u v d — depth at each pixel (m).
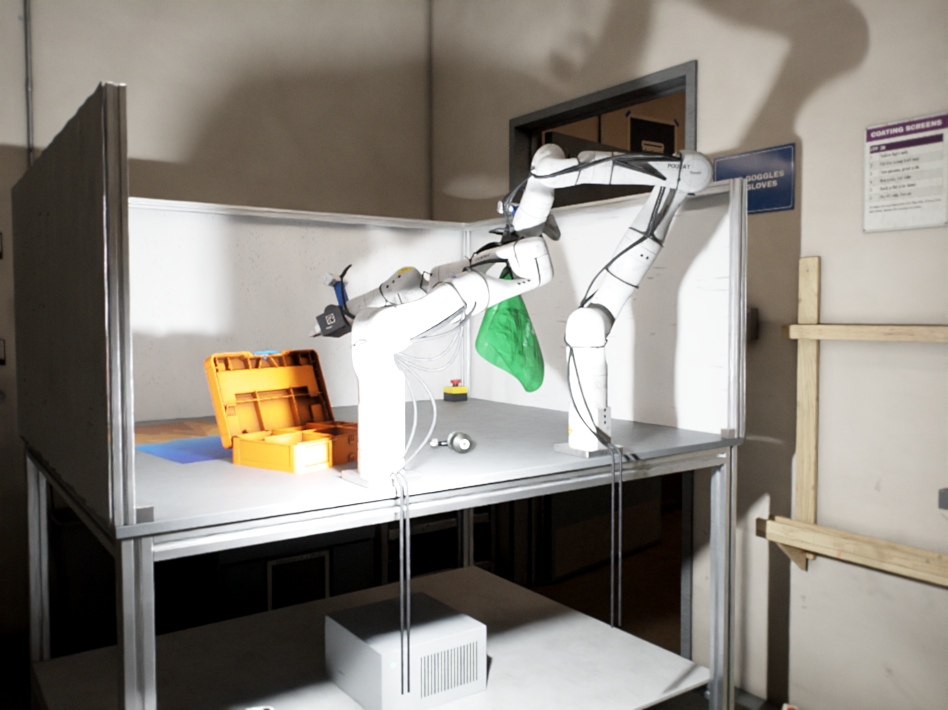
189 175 3.399
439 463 1.791
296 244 2.792
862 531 2.291
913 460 2.170
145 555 1.294
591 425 1.883
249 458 1.758
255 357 1.932
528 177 1.809
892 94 2.190
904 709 2.207
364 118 3.865
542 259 1.785
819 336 2.302
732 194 2.132
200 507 1.387
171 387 2.564
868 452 2.271
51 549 3.141
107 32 3.196
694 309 2.285
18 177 3.034
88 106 1.316
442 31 3.970
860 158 2.267
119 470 1.258
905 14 2.156
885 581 2.241
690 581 2.787
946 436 2.100
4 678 2.727
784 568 2.498
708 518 2.730
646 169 1.772
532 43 3.415
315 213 2.791
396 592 2.886
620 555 1.857
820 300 2.377
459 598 2.824
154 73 3.304
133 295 2.488
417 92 4.031
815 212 2.383
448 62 3.934
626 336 2.510
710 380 2.248
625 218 2.499
